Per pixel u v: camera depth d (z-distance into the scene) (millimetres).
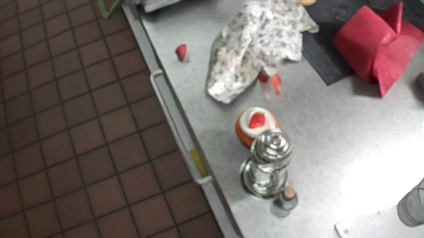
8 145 1714
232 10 843
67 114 1779
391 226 589
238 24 767
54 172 1638
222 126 705
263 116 625
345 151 667
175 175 1608
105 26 2038
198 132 701
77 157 1669
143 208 1544
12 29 2088
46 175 1633
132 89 1827
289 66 762
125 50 1947
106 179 1614
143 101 1792
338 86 734
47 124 1759
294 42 772
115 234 1495
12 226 1519
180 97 739
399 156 655
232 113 717
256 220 618
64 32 2039
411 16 815
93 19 2071
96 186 1599
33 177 1629
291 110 713
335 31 797
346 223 599
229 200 637
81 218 1532
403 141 669
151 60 1594
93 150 1684
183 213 1527
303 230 604
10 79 1906
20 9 2167
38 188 1603
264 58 768
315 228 604
